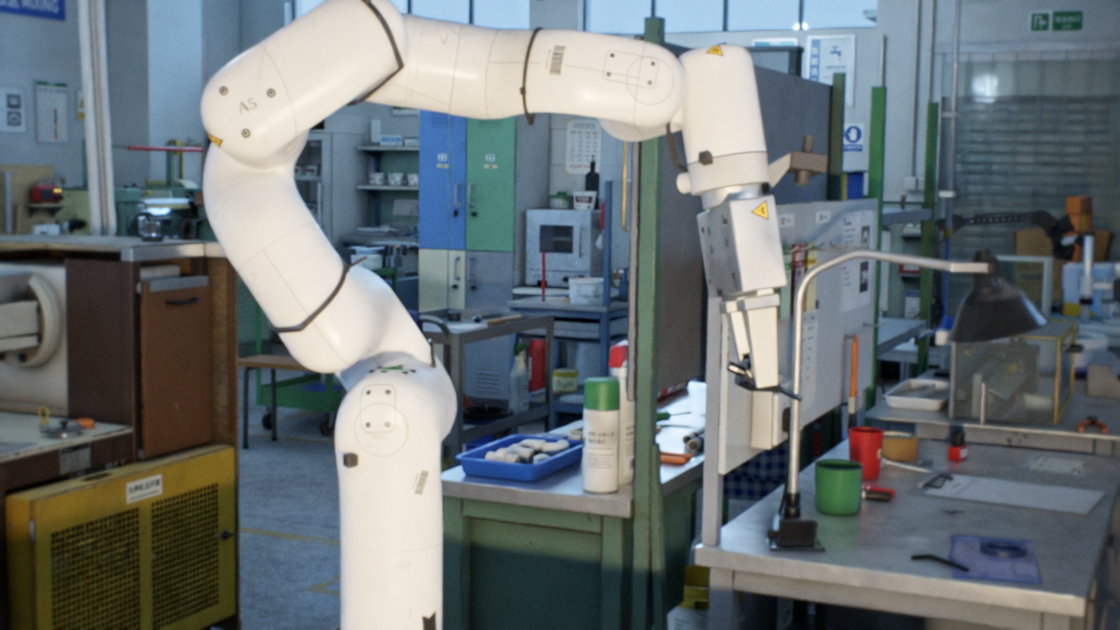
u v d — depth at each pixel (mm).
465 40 1297
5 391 3865
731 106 1314
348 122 11010
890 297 9701
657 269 2438
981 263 2262
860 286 3159
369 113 11309
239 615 3965
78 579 3432
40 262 3901
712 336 2302
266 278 1283
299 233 1289
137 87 10274
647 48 1266
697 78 1319
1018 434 3264
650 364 2442
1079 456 3133
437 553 1321
